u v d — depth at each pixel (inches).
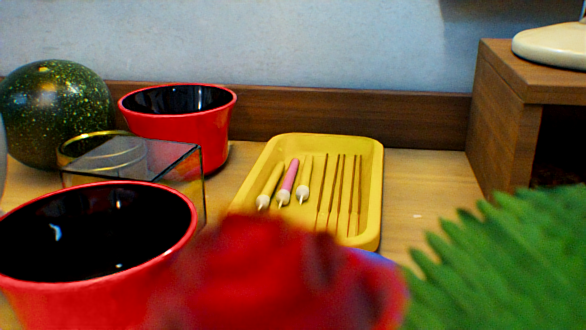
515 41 18.82
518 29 22.94
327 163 23.16
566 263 5.13
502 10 22.72
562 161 23.73
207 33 24.64
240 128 25.62
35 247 13.20
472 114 23.19
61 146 19.09
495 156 18.86
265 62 24.85
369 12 23.41
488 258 5.04
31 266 12.99
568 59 16.77
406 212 19.26
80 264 14.16
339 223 18.30
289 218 2.66
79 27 25.26
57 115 19.62
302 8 23.68
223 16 24.24
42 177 21.92
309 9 23.66
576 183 20.30
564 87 15.42
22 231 12.95
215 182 21.55
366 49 24.05
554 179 20.14
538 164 21.36
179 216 13.63
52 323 10.82
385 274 2.73
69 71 20.45
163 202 14.07
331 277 2.89
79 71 20.77
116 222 14.41
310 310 2.34
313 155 24.00
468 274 4.94
